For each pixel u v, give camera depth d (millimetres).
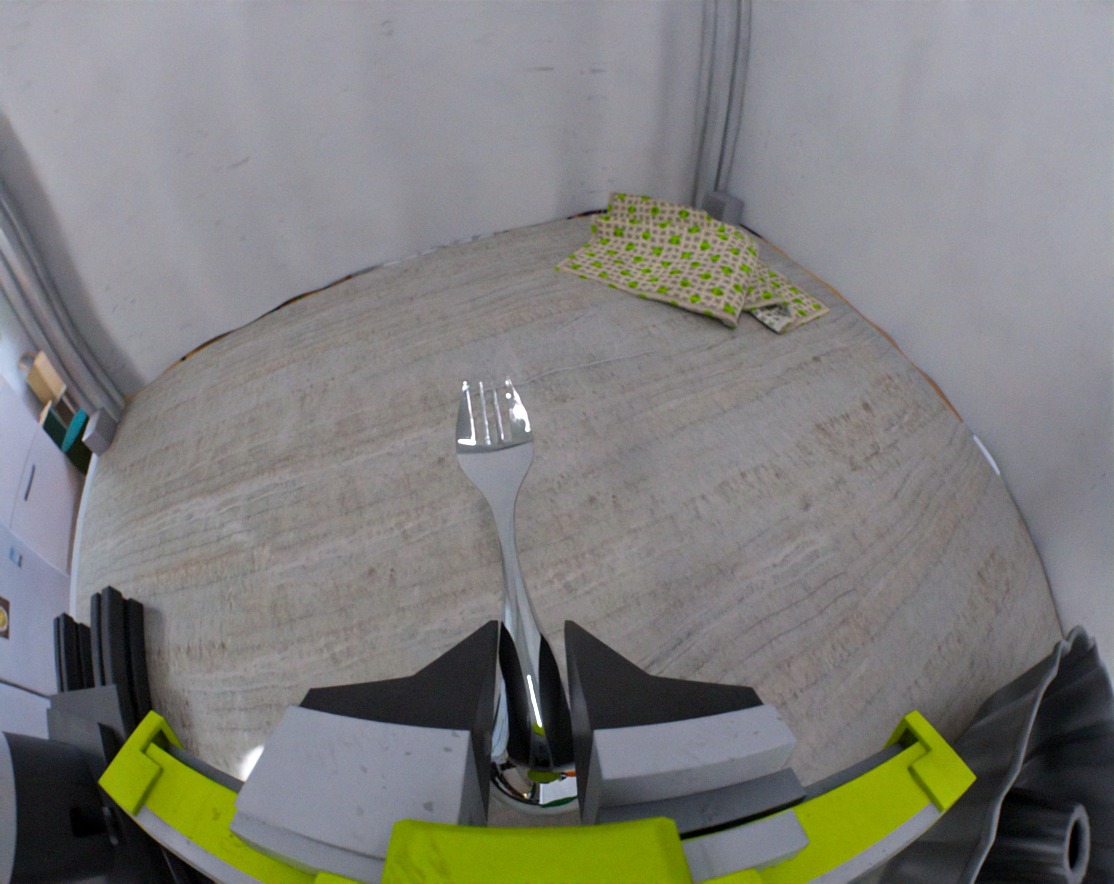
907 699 142
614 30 255
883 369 288
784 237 392
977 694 126
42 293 107
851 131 230
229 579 194
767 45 233
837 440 244
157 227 211
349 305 347
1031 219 90
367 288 363
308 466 241
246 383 293
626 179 422
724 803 50
